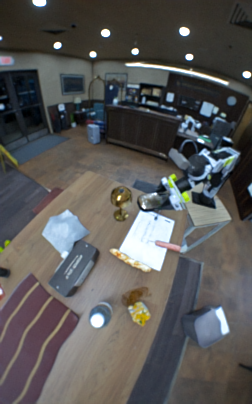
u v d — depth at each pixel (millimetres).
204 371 470
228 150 509
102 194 736
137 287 411
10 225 1250
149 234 590
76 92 3627
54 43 1540
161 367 531
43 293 323
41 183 1900
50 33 1103
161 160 2974
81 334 258
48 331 235
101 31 1305
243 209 1910
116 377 171
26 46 1324
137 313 320
